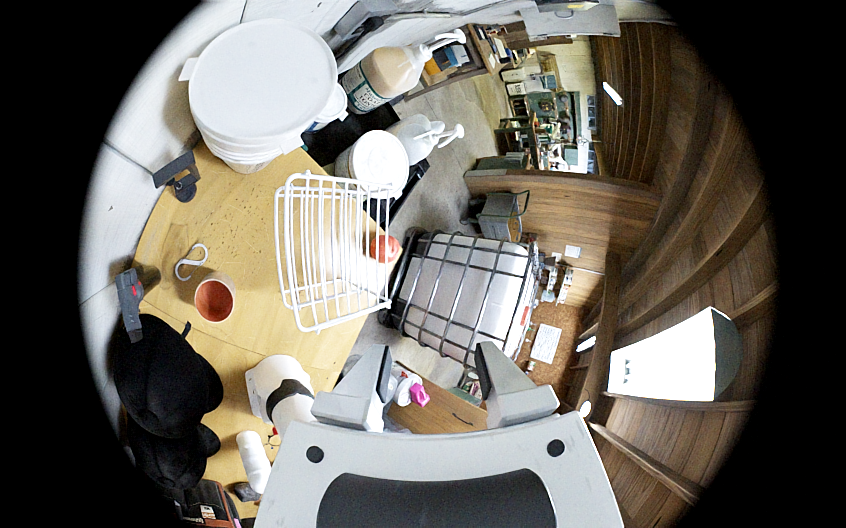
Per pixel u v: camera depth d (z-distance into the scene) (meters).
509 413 0.055
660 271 0.991
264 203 0.295
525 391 0.063
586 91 2.345
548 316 4.468
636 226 1.495
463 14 0.365
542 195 2.081
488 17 0.514
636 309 1.476
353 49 0.356
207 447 0.139
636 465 0.390
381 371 0.084
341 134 0.457
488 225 2.312
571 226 2.226
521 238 2.919
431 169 1.951
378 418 0.069
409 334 1.621
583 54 1.578
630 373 0.947
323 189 0.301
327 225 0.429
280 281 0.282
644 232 1.460
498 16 0.515
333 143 0.448
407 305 1.599
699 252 0.475
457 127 0.411
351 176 0.409
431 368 2.873
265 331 0.338
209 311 0.209
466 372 4.091
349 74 0.331
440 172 2.081
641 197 1.190
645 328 1.160
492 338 1.166
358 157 0.387
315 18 0.103
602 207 1.663
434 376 3.027
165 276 0.138
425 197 1.978
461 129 0.423
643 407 0.711
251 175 0.255
